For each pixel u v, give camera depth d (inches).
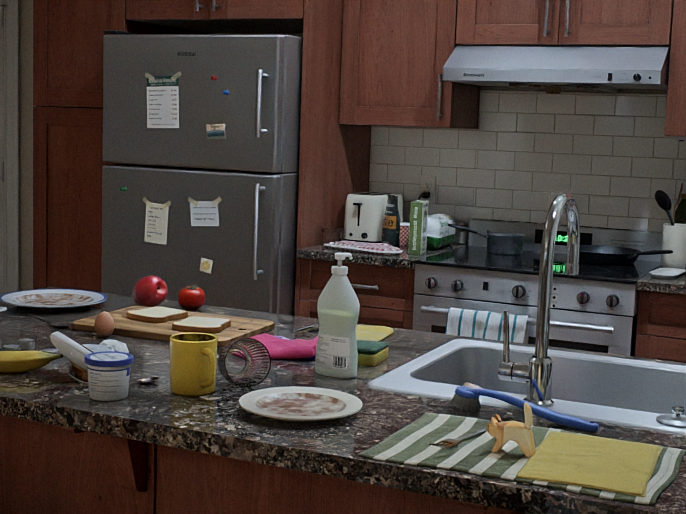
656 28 144.95
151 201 160.90
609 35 147.63
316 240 162.59
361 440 64.15
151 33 173.76
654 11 144.85
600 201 162.76
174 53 156.72
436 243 161.49
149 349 86.82
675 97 144.78
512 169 168.00
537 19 151.87
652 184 159.32
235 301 156.42
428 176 173.71
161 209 160.23
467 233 172.10
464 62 152.79
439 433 65.85
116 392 70.80
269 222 152.80
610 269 146.61
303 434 64.96
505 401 70.26
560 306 141.44
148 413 68.31
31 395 71.61
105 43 161.64
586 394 88.99
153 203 160.72
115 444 78.67
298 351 84.46
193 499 79.43
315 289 158.12
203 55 154.71
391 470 59.73
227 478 77.99
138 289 104.53
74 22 171.65
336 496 74.37
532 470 58.98
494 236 159.25
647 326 138.17
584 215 163.98
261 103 149.33
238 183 154.32
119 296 111.28
